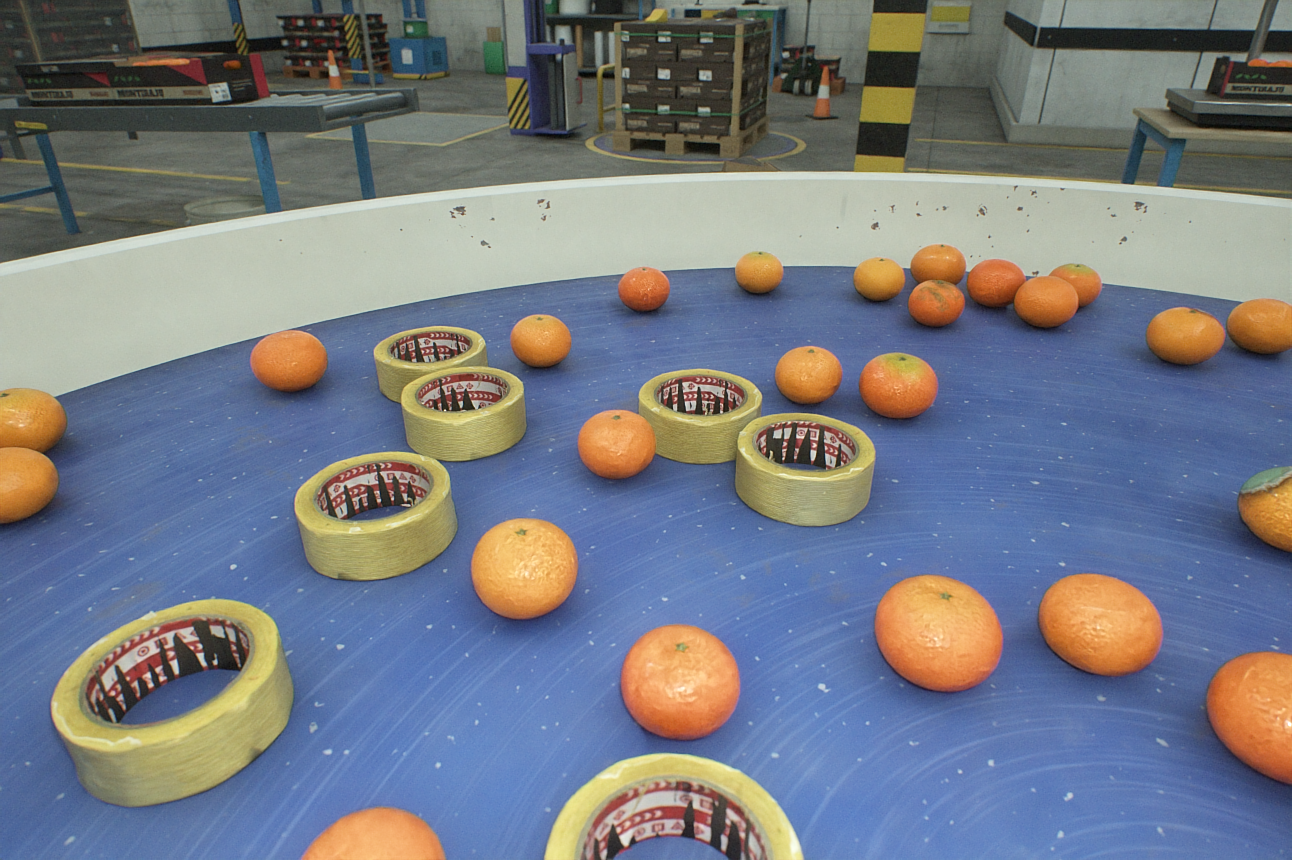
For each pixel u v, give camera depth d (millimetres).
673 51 5941
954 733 441
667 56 5970
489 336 935
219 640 470
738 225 1154
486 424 684
